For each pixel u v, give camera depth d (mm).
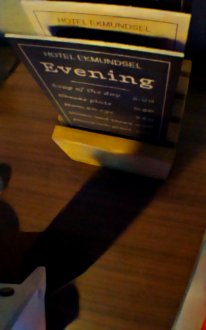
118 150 255
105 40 166
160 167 268
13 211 344
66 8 146
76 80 175
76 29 162
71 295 307
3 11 353
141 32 150
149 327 285
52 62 159
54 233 329
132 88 166
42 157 357
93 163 335
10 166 360
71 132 267
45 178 349
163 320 285
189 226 308
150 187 326
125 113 206
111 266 309
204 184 317
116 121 228
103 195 332
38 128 369
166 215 315
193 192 317
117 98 185
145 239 311
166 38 150
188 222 309
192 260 298
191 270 295
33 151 361
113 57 139
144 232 314
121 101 188
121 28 152
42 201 341
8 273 175
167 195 321
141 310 292
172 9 157
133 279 302
